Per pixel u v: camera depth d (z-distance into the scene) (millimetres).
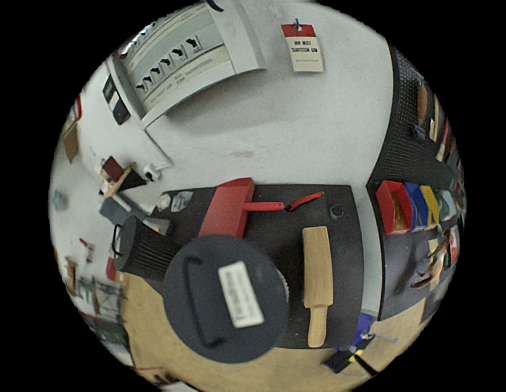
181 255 135
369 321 319
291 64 154
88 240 739
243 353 60
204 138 365
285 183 484
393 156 218
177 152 429
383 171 275
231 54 100
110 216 835
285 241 347
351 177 377
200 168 493
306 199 387
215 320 85
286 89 211
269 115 278
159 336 682
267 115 279
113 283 1049
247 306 89
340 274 252
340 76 141
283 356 529
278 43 112
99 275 774
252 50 94
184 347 629
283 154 375
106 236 1192
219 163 455
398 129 149
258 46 111
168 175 570
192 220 480
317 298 192
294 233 353
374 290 234
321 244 254
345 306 198
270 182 496
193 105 265
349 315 178
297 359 474
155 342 595
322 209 370
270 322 77
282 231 366
